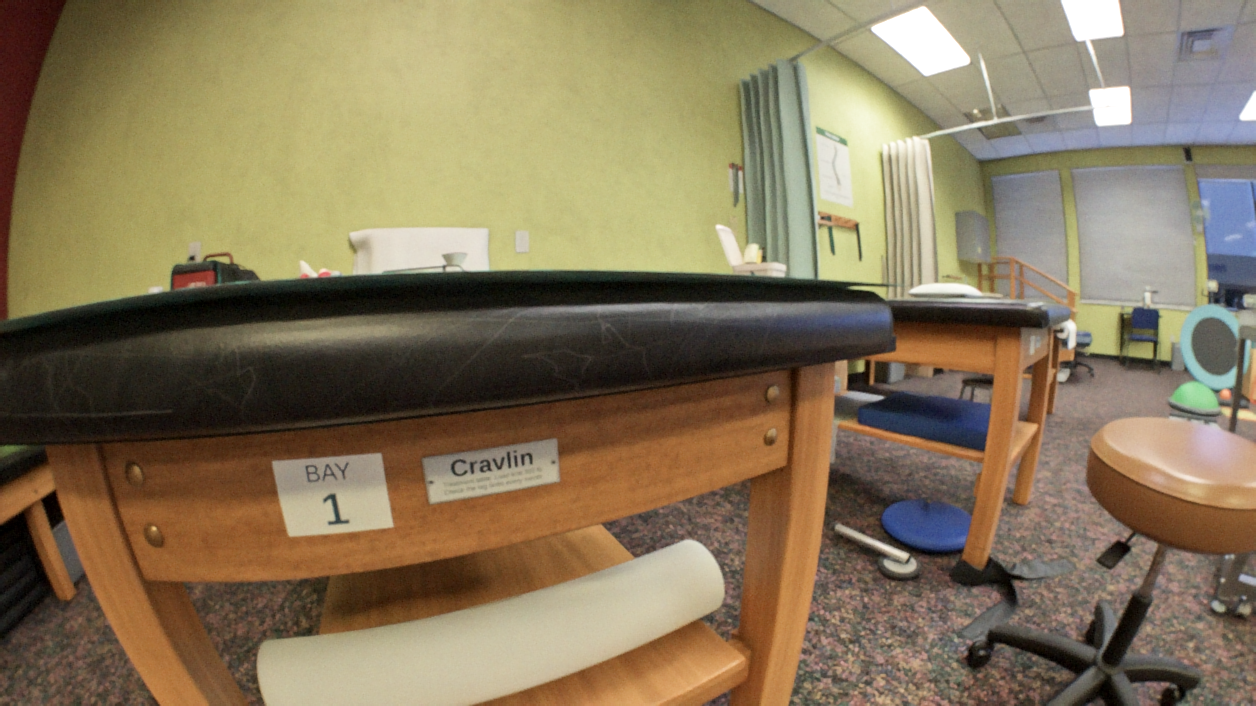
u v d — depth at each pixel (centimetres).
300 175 150.5
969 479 145.5
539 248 213.4
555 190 214.4
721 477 35.9
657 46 235.8
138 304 12.4
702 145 258.8
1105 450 36.2
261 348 13.2
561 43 205.5
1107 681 26.6
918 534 105.5
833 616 84.7
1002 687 48.3
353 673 27.1
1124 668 26.1
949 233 471.3
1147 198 303.2
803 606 44.2
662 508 149.9
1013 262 474.4
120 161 91.5
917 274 354.2
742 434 36.6
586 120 218.5
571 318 20.0
